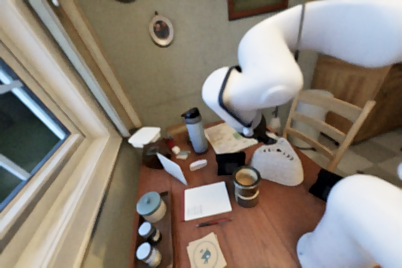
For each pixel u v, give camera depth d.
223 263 0.417
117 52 1.032
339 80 1.378
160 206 0.534
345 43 0.217
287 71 0.187
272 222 0.485
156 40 1.042
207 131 0.949
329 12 0.207
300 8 0.219
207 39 1.143
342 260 0.274
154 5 0.954
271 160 0.575
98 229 0.498
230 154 0.612
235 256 0.432
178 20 1.030
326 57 1.423
